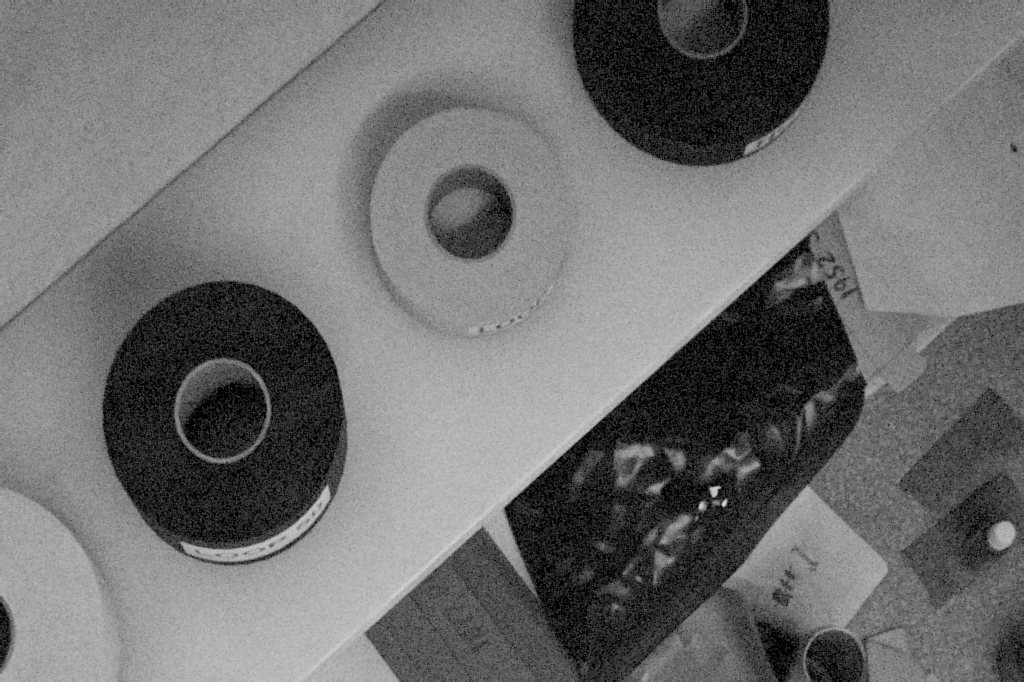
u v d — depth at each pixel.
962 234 1.341
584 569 1.309
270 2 0.947
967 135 1.331
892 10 1.040
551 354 1.011
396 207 0.996
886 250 1.338
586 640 1.302
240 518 0.947
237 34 0.948
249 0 0.930
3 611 0.991
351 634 0.990
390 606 1.005
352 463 1.002
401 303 1.007
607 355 1.011
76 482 1.000
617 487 1.307
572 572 1.309
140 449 0.951
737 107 1.005
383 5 1.038
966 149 1.332
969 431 1.863
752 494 1.320
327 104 1.030
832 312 1.315
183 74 0.940
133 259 1.017
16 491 0.999
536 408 1.007
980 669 1.831
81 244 1.006
